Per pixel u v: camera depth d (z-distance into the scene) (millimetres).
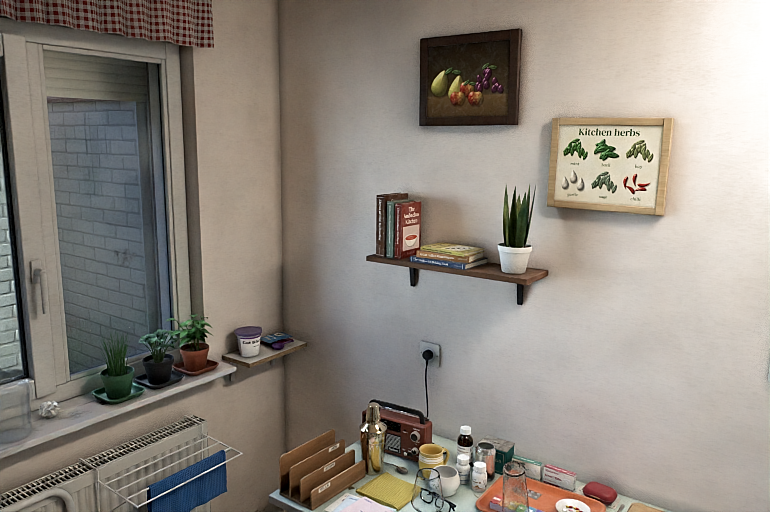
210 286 2404
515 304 2095
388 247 2174
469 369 2235
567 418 2045
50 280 1974
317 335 2645
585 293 1952
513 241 1951
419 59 2175
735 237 1691
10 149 1827
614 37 1797
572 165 1900
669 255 1794
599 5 1808
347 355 2563
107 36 2032
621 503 1927
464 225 2164
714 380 1772
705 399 1793
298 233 2625
